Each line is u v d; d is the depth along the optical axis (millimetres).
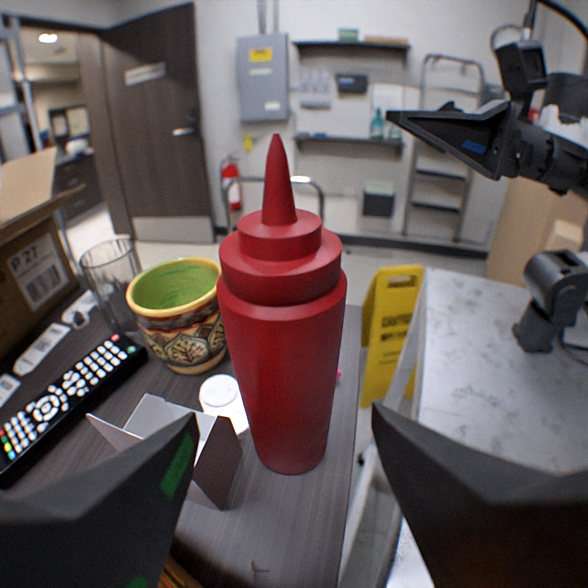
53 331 306
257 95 1834
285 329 102
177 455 69
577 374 284
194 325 225
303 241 98
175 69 1686
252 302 102
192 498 156
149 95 1816
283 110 1874
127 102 1855
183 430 76
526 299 429
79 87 4458
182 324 219
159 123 1950
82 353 280
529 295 439
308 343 109
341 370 271
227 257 103
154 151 2094
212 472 147
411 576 146
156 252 2470
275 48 1610
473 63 1359
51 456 175
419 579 143
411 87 1687
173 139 2021
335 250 107
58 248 342
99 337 303
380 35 1511
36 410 188
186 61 1647
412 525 58
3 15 792
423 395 291
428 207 2009
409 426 69
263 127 2071
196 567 129
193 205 2341
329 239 115
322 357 118
